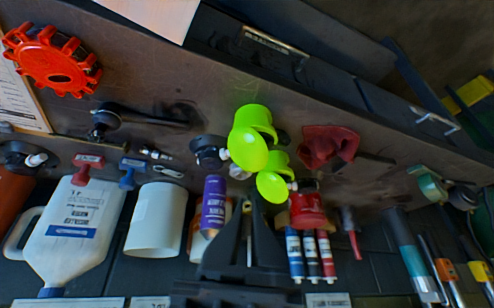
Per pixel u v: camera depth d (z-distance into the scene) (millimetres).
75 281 639
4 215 536
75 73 316
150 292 699
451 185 716
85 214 581
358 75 1209
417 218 1557
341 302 956
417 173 640
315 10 931
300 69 462
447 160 612
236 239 162
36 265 506
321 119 459
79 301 617
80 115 431
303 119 458
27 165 499
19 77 351
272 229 969
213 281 140
